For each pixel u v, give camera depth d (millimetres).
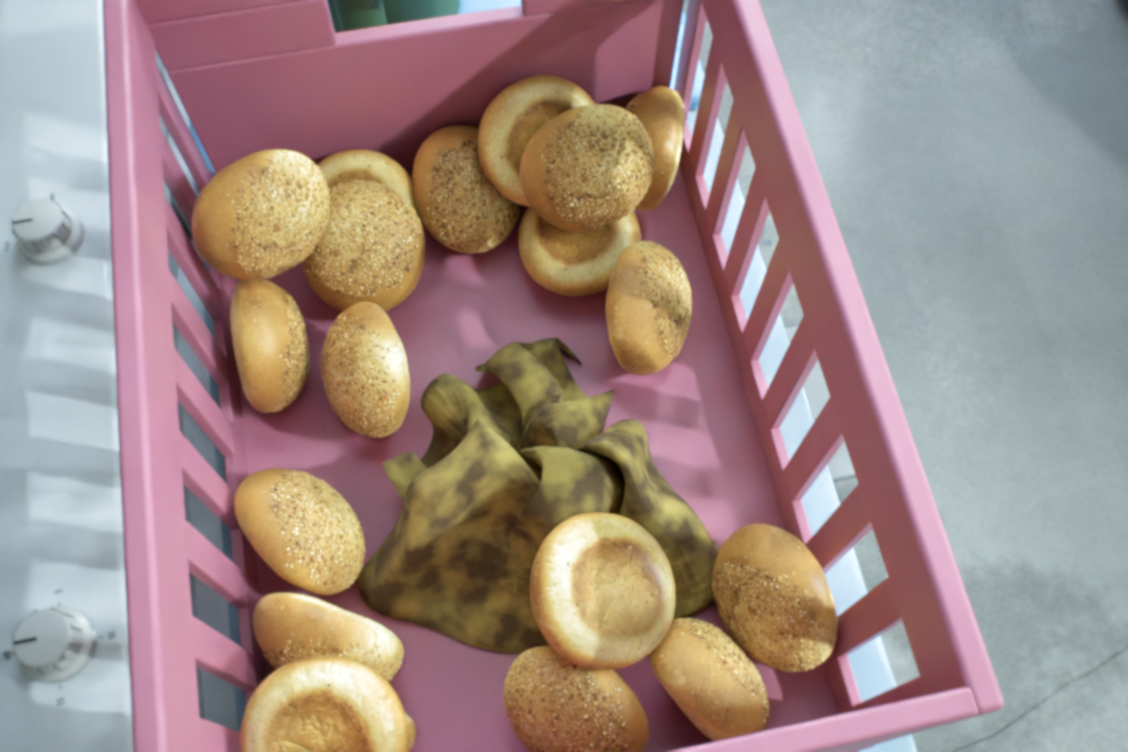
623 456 548
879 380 421
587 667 485
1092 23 1821
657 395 625
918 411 1535
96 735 475
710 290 653
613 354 635
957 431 1523
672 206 676
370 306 577
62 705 480
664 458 610
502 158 604
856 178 1690
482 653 566
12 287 563
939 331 1585
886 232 1652
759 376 601
